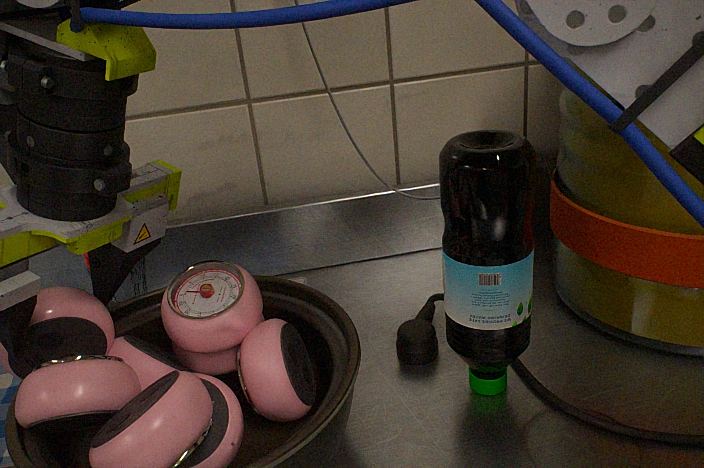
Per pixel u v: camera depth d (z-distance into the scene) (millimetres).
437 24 643
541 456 429
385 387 510
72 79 320
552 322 569
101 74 325
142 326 521
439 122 687
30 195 357
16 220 352
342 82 651
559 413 464
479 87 679
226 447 399
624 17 219
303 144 670
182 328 440
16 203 367
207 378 426
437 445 448
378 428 469
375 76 654
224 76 627
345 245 697
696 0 214
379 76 655
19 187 361
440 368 525
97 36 315
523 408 473
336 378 431
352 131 674
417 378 516
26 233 356
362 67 648
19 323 376
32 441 403
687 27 219
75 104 331
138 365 436
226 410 409
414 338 524
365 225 691
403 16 634
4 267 352
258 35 617
